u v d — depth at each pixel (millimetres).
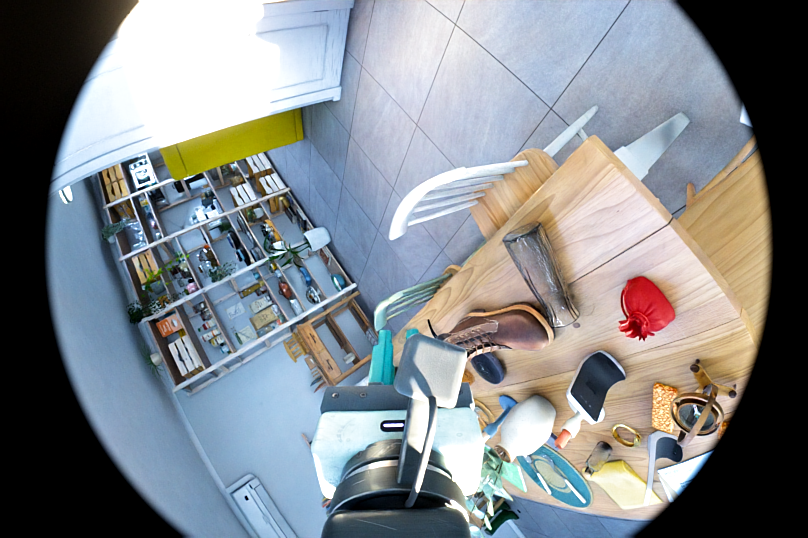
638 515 718
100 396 1802
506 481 1294
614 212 493
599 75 1022
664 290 476
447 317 1061
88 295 2431
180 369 3037
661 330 506
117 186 3696
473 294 891
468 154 1658
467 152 1657
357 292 4019
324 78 2148
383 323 1567
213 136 2595
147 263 3406
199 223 3796
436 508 124
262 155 4568
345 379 3910
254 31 1575
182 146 2468
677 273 450
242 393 3505
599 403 578
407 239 2530
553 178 553
